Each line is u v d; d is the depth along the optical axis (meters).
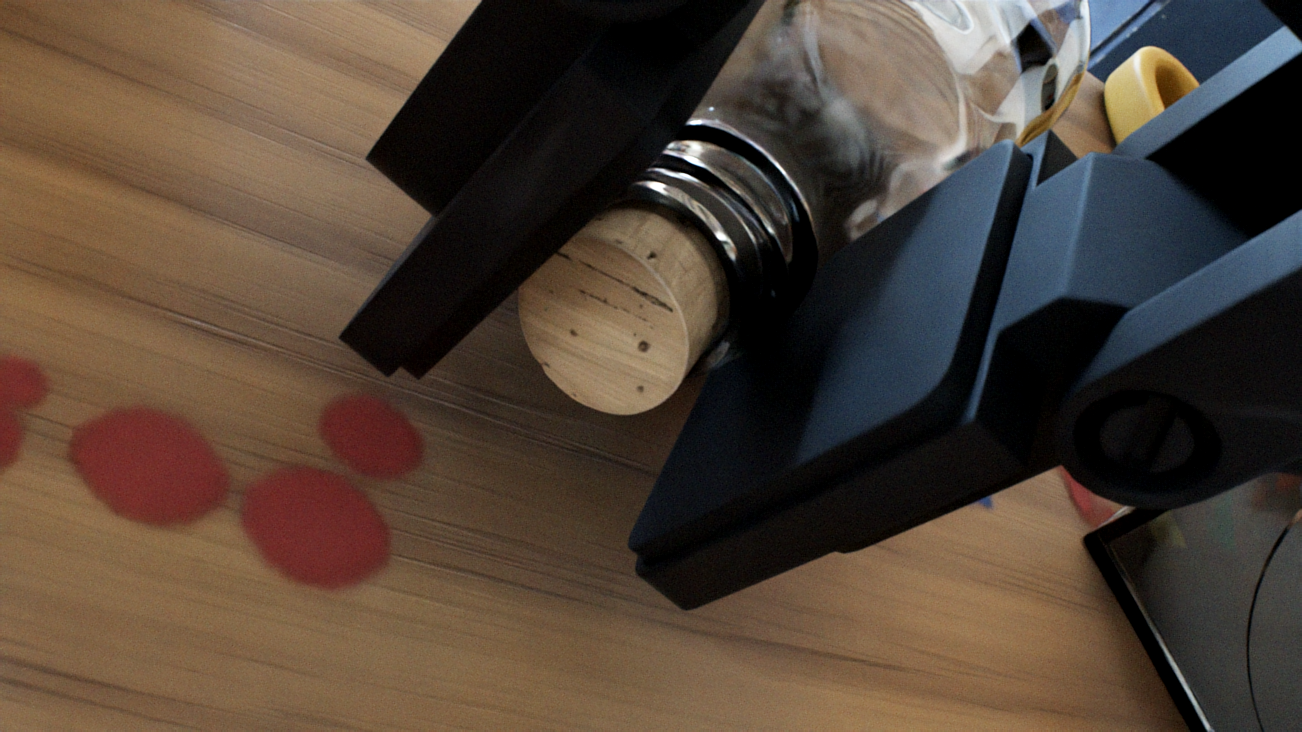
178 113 0.106
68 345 0.089
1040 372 0.078
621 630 0.106
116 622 0.080
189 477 0.089
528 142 0.071
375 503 0.098
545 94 0.078
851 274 0.101
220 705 0.082
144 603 0.082
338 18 0.124
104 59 0.104
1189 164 0.081
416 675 0.092
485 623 0.098
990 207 0.086
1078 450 0.075
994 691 0.131
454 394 0.109
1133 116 0.233
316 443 0.098
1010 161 0.089
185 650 0.082
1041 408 0.081
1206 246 0.075
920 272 0.089
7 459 0.081
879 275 0.096
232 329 0.098
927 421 0.076
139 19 0.108
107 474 0.085
